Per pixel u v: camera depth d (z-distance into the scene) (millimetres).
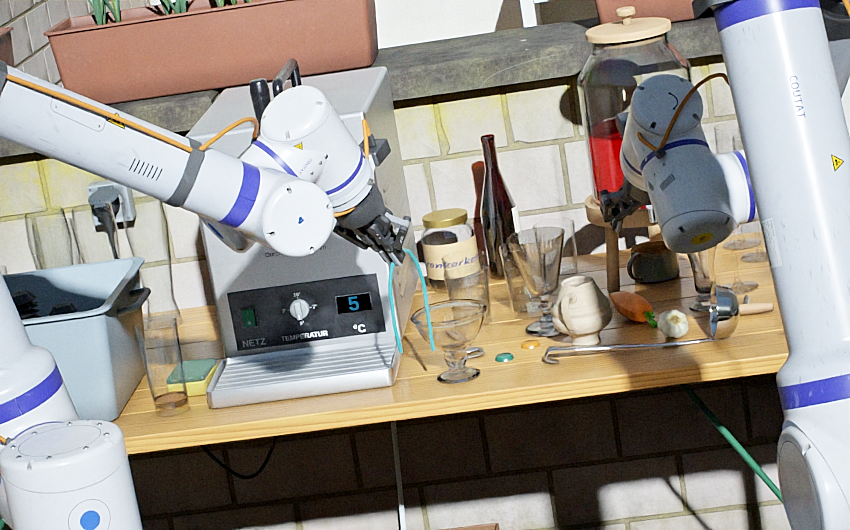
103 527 2595
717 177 2823
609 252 3550
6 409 2715
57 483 2564
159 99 3872
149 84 3880
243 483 4060
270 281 3423
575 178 3849
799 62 2291
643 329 3343
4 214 3942
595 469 4003
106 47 3859
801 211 2283
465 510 4044
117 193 3840
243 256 3415
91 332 3254
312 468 4042
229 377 3367
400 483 3984
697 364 3139
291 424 3207
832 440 2255
